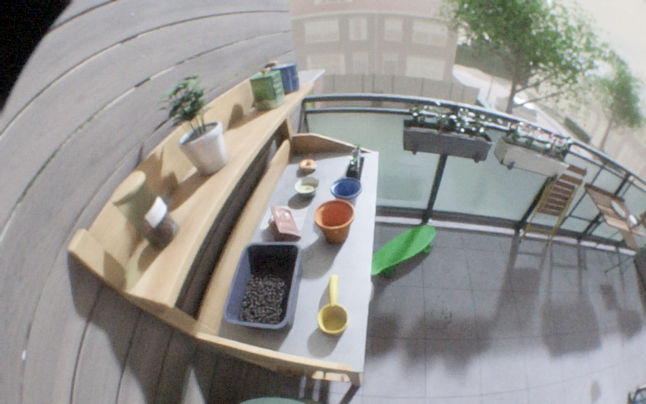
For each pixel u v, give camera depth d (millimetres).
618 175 1153
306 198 950
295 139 1098
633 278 1628
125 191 225
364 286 719
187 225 358
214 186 417
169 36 243
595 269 1737
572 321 1460
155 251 327
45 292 124
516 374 1296
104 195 250
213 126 404
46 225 123
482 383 1293
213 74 464
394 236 1981
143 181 247
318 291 712
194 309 567
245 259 678
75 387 151
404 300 1654
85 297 218
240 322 547
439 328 1528
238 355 680
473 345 1445
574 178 1336
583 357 1269
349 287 718
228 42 458
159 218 295
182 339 506
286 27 768
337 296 702
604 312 1457
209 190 411
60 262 161
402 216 2112
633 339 1226
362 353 606
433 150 1305
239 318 623
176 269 304
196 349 569
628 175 1088
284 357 542
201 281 601
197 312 580
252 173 843
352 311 675
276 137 1001
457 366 1373
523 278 1721
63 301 164
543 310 1546
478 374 1330
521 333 1460
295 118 1192
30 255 91
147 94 277
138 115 278
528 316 1530
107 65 136
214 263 664
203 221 360
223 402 667
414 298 1661
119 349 290
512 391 1233
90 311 228
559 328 1443
